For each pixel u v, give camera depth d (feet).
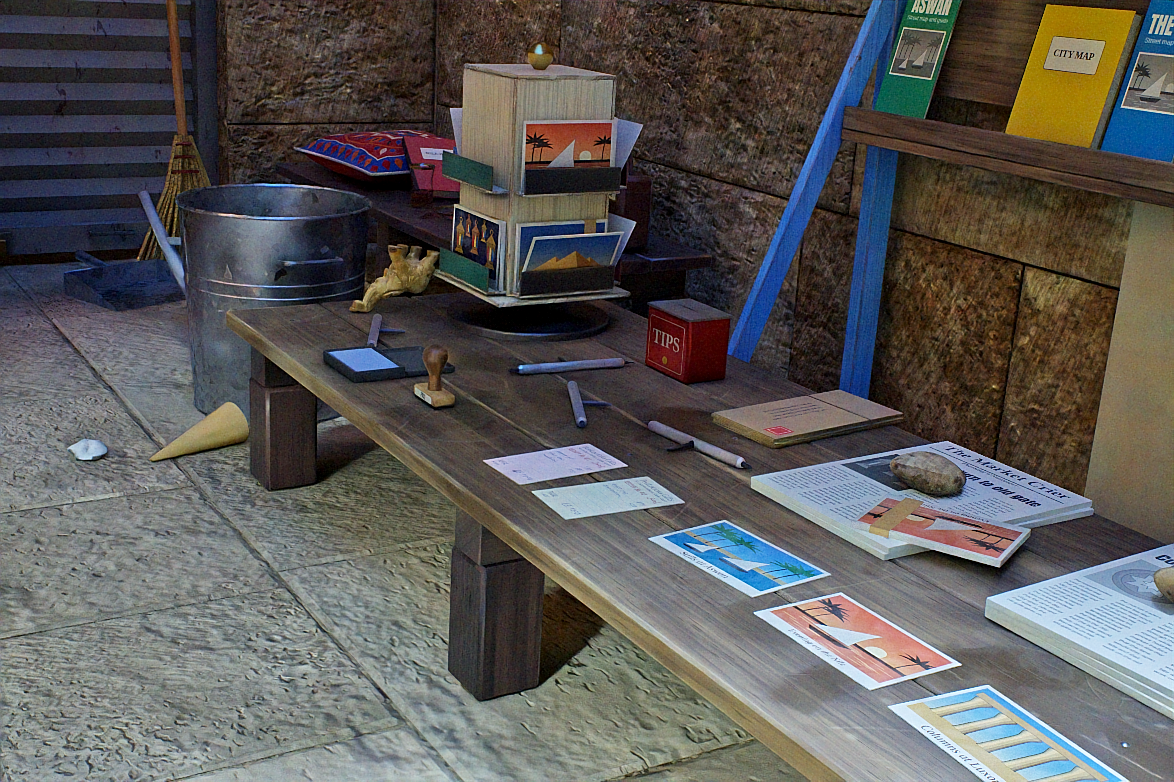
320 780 4.642
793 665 3.830
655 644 3.972
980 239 7.389
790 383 6.386
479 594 5.048
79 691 5.092
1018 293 7.239
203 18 11.700
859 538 4.634
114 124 11.728
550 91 6.592
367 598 5.932
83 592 5.840
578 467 5.184
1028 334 7.192
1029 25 6.764
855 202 8.164
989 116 7.255
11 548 6.206
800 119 8.499
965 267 7.504
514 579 5.085
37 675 5.183
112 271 10.701
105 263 10.744
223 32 11.625
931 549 4.644
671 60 9.554
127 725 4.894
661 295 9.145
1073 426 7.010
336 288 7.822
